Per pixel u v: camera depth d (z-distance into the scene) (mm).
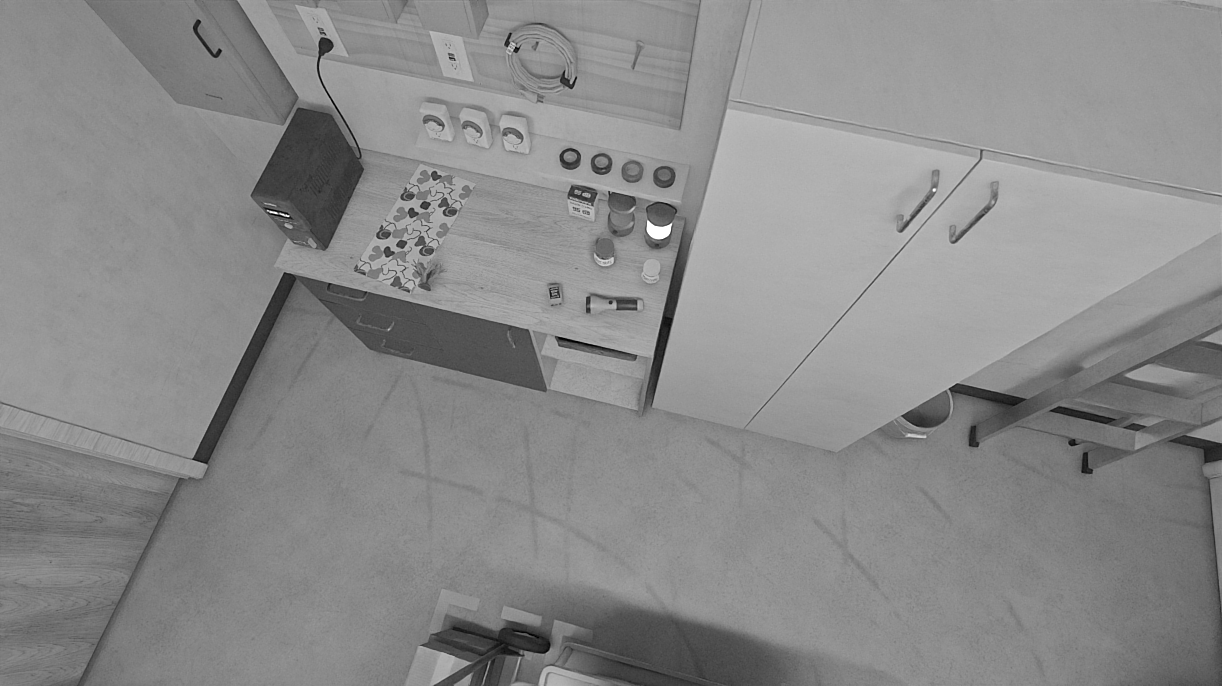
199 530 2534
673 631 2398
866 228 1169
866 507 2563
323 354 2807
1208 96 984
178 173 2148
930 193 985
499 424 2690
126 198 1974
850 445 2656
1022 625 2404
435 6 1343
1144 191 925
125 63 1867
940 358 1578
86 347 1957
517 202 2034
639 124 1670
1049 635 2391
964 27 1037
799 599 2438
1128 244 1036
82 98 1766
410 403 2724
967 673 2345
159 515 2538
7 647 2013
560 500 2575
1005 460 2632
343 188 1976
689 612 2422
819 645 2380
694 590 2450
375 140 2051
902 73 1002
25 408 1811
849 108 977
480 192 2048
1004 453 2643
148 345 2191
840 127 966
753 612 2422
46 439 1897
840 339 1619
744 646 2379
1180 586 2453
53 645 2183
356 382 2759
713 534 2526
